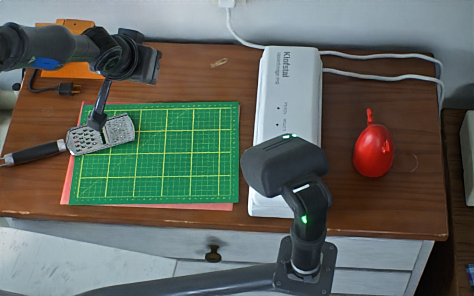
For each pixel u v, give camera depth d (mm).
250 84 1471
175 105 1447
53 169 1382
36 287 1256
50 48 912
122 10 1507
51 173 1377
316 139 1318
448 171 1534
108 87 1131
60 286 1256
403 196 1320
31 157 1377
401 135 1391
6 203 1346
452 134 1580
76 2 1497
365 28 1492
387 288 1497
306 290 758
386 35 1503
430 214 1298
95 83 1490
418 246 1339
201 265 1477
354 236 1302
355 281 1481
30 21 1554
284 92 1368
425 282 1769
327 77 1473
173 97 1462
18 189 1361
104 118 1142
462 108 1675
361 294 1549
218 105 1443
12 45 850
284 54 1418
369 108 1428
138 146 1398
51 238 1307
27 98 1477
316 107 1353
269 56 1417
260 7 1469
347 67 1485
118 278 1260
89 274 1266
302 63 1404
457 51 1522
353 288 1510
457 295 1387
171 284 768
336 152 1376
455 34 1482
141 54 1130
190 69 1499
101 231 1392
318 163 679
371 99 1439
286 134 724
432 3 1418
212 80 1481
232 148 1387
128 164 1378
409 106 1426
